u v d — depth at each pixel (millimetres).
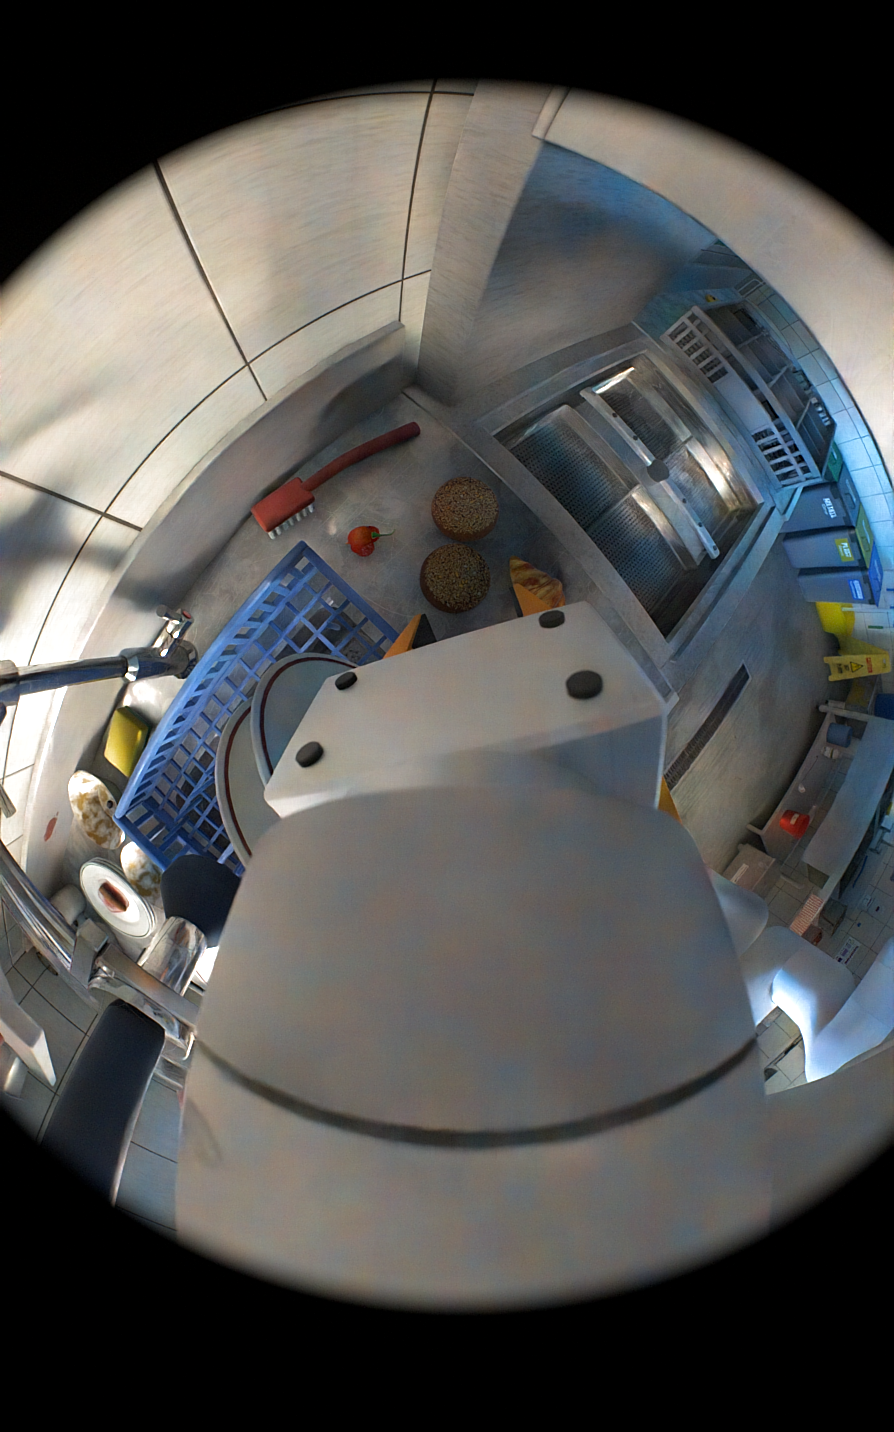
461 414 427
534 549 480
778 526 581
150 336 84
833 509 1096
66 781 319
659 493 578
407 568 452
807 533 1431
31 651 174
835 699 2053
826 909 1063
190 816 450
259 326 153
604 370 464
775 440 462
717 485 632
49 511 118
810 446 438
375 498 427
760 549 574
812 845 1383
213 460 251
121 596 266
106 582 245
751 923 309
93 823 364
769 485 559
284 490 367
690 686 1608
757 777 1870
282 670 278
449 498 393
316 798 58
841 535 1159
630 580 626
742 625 1639
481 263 156
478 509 400
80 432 98
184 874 133
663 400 544
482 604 479
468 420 431
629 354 448
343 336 236
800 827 1704
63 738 276
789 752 1937
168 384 138
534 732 50
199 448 234
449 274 182
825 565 1419
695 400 495
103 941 62
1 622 117
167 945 96
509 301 225
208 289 82
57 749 269
